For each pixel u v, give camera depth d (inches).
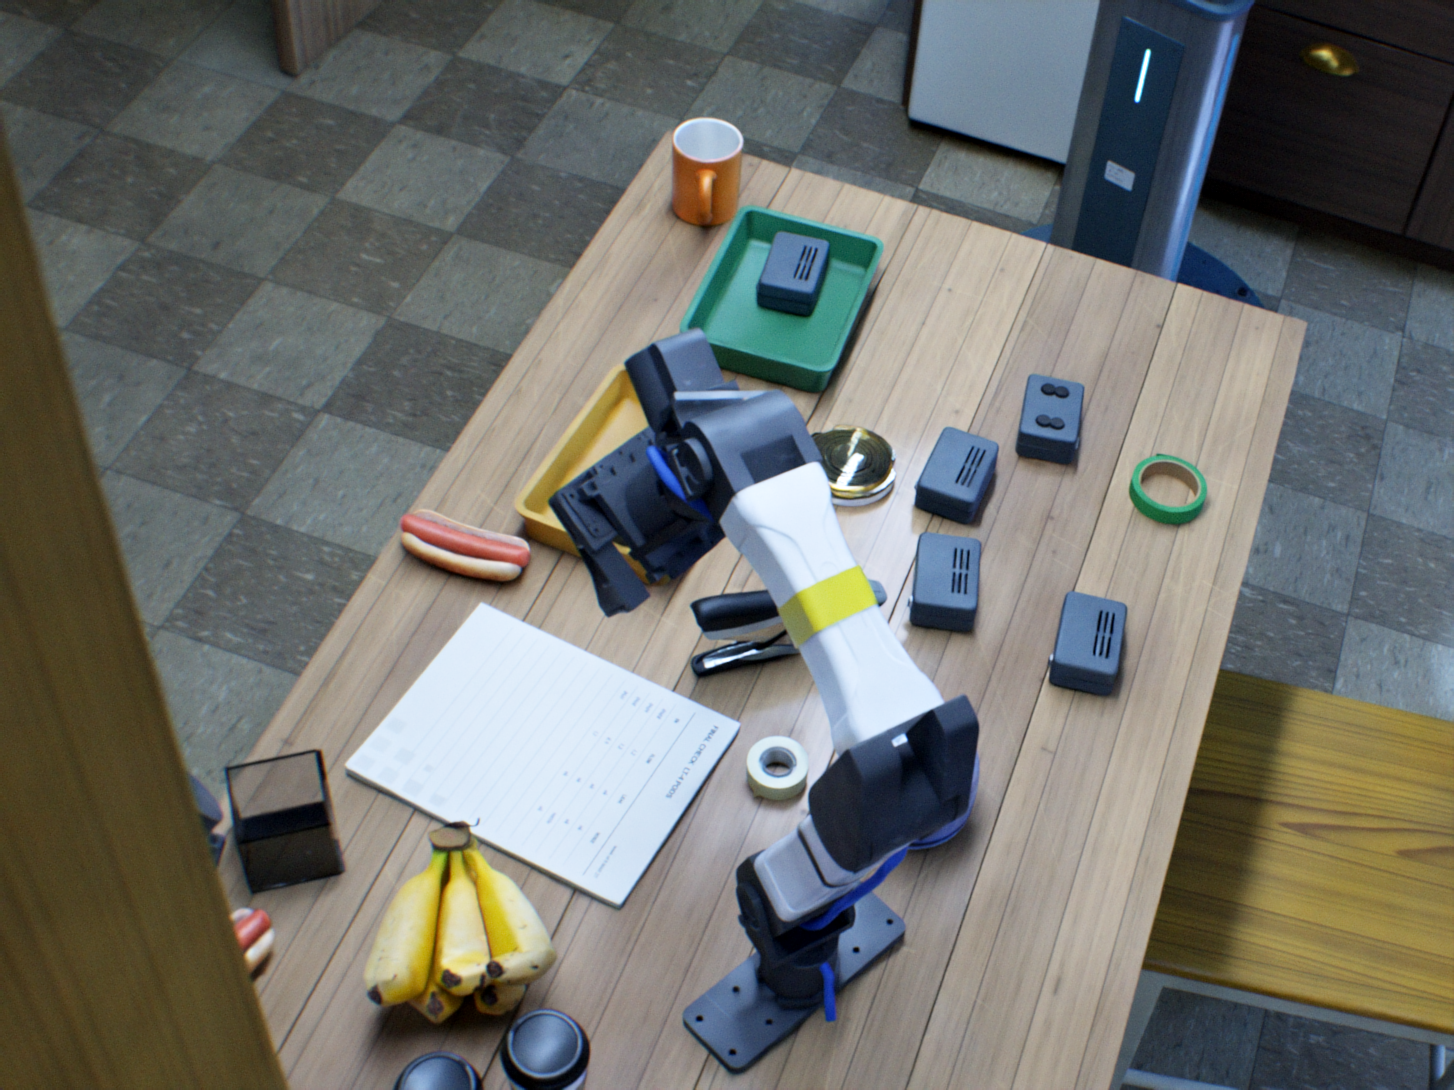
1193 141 108.38
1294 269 137.71
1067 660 71.45
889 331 83.59
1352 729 88.02
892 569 74.92
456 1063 54.64
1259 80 130.23
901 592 74.28
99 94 130.18
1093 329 85.77
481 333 120.79
